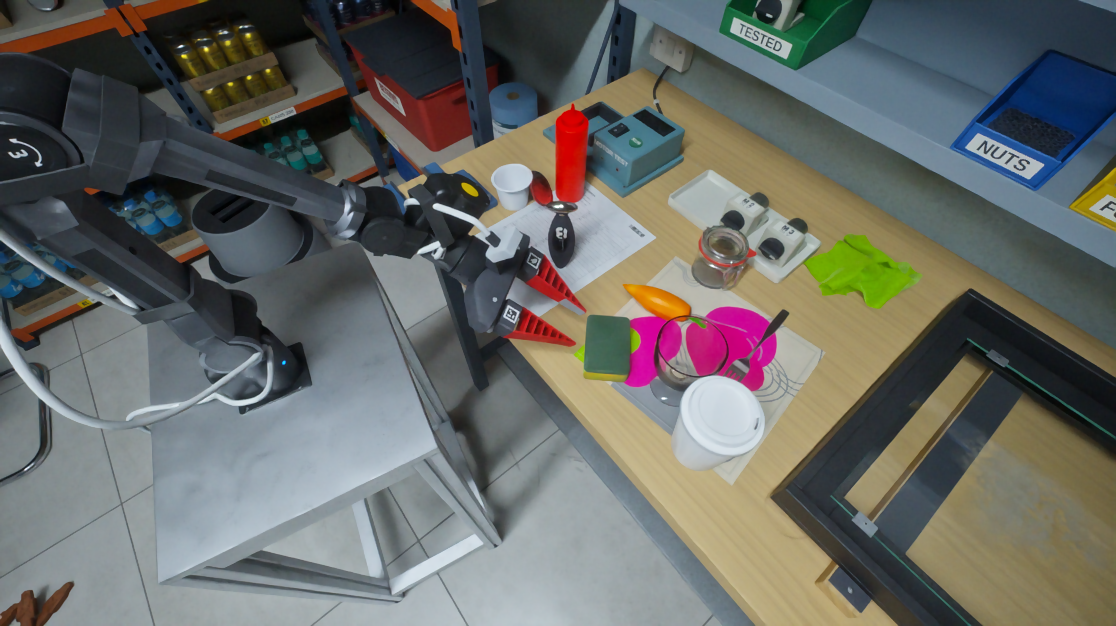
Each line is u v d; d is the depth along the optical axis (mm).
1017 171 568
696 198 896
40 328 1797
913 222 868
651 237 846
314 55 1947
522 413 1600
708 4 835
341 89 1853
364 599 1071
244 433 623
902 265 793
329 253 797
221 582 610
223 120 1689
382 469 597
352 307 735
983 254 805
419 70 1459
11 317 1695
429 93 1411
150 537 1390
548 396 1411
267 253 1643
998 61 653
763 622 528
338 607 1292
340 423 631
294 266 781
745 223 807
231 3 1832
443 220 541
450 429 1427
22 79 323
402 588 1196
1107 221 529
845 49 749
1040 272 755
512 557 1358
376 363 680
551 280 662
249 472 595
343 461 602
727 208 820
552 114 1053
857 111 666
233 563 609
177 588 1318
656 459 626
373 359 684
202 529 559
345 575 952
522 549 1369
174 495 580
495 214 880
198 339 507
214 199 1617
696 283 787
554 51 1429
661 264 812
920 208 846
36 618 1266
